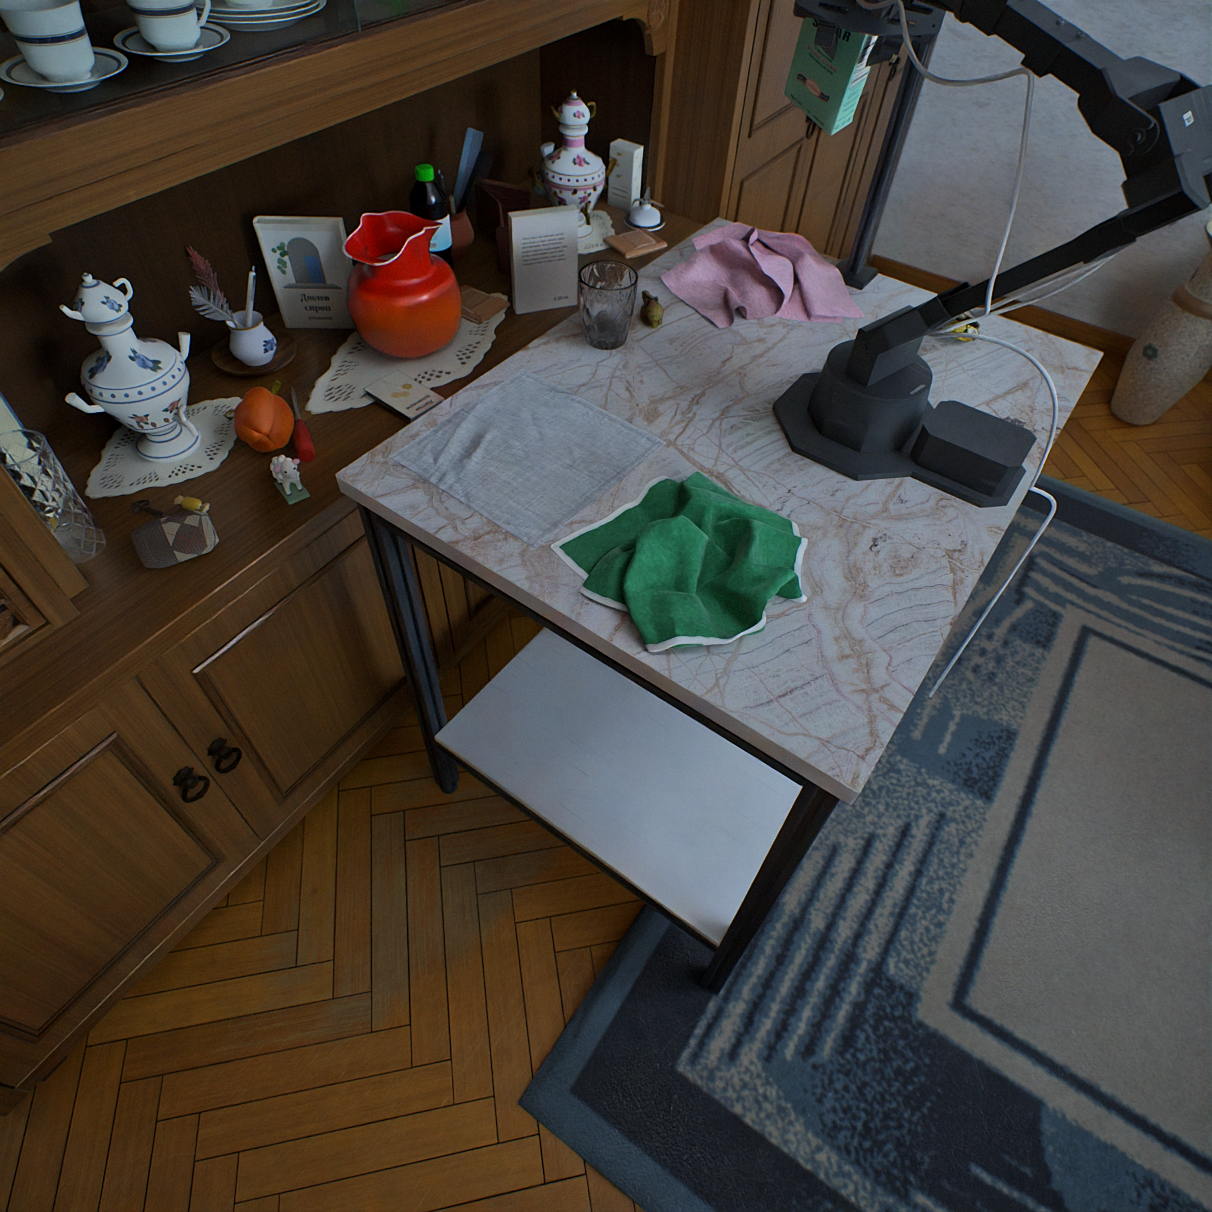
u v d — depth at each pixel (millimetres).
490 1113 1151
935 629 767
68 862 958
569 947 1305
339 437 1141
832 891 1378
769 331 1102
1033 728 1614
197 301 1099
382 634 1311
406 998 1244
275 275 1246
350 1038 1205
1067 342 1119
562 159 1446
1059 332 2624
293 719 1211
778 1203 1093
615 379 1011
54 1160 1093
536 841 1419
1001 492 878
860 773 662
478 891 1357
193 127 801
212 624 977
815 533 845
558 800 1228
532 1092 1164
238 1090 1155
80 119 720
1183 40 2033
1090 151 2286
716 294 1157
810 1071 1198
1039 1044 1236
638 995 1256
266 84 843
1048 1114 1176
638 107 1538
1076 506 2063
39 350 1056
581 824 1204
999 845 1447
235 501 1046
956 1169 1127
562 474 887
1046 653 1742
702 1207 1086
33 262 1002
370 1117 1141
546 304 1384
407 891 1352
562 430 938
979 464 866
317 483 1076
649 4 1330
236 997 1234
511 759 1270
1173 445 2263
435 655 1497
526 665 1390
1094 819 1489
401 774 1492
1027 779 1537
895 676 728
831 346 1084
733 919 1012
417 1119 1142
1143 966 1320
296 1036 1204
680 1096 1170
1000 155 2417
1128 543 1981
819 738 682
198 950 1276
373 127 1335
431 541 832
